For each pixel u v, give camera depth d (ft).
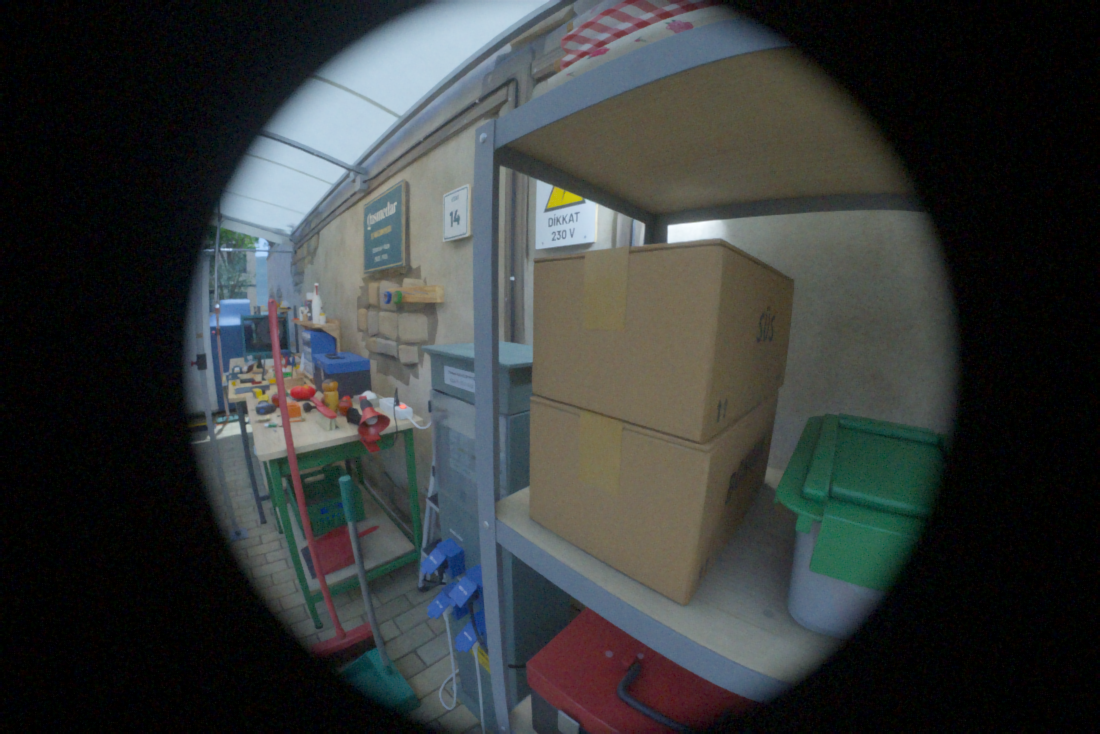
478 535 2.427
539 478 1.234
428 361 4.932
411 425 4.332
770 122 0.933
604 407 1.019
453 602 2.192
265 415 4.193
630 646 1.562
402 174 4.986
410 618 4.142
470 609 2.309
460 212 3.842
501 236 3.500
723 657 0.727
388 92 3.955
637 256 0.890
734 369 0.916
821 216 1.709
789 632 0.773
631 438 0.951
